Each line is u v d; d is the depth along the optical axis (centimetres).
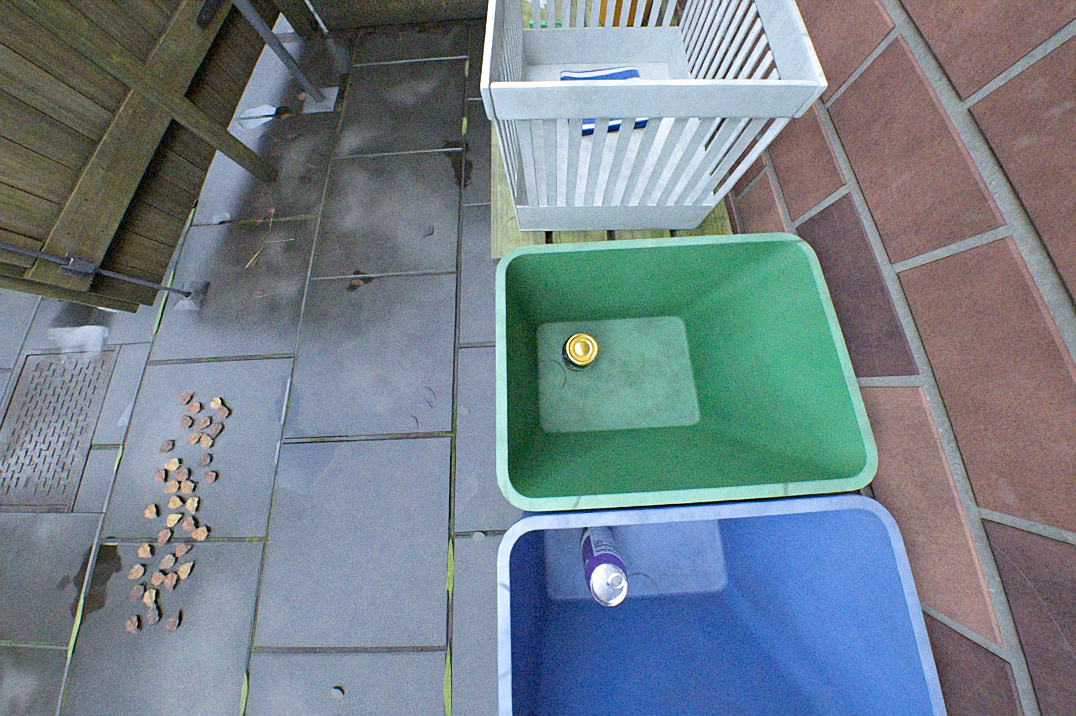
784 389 31.5
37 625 67.6
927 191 20.4
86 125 69.0
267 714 62.8
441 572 69.9
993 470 17.7
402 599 68.5
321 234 95.7
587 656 33.6
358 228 95.9
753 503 22.5
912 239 21.6
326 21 119.3
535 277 34.2
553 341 53.3
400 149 104.4
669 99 20.9
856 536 24.2
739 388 38.9
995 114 16.7
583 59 46.6
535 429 43.5
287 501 74.7
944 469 20.3
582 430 49.0
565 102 21.2
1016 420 16.6
